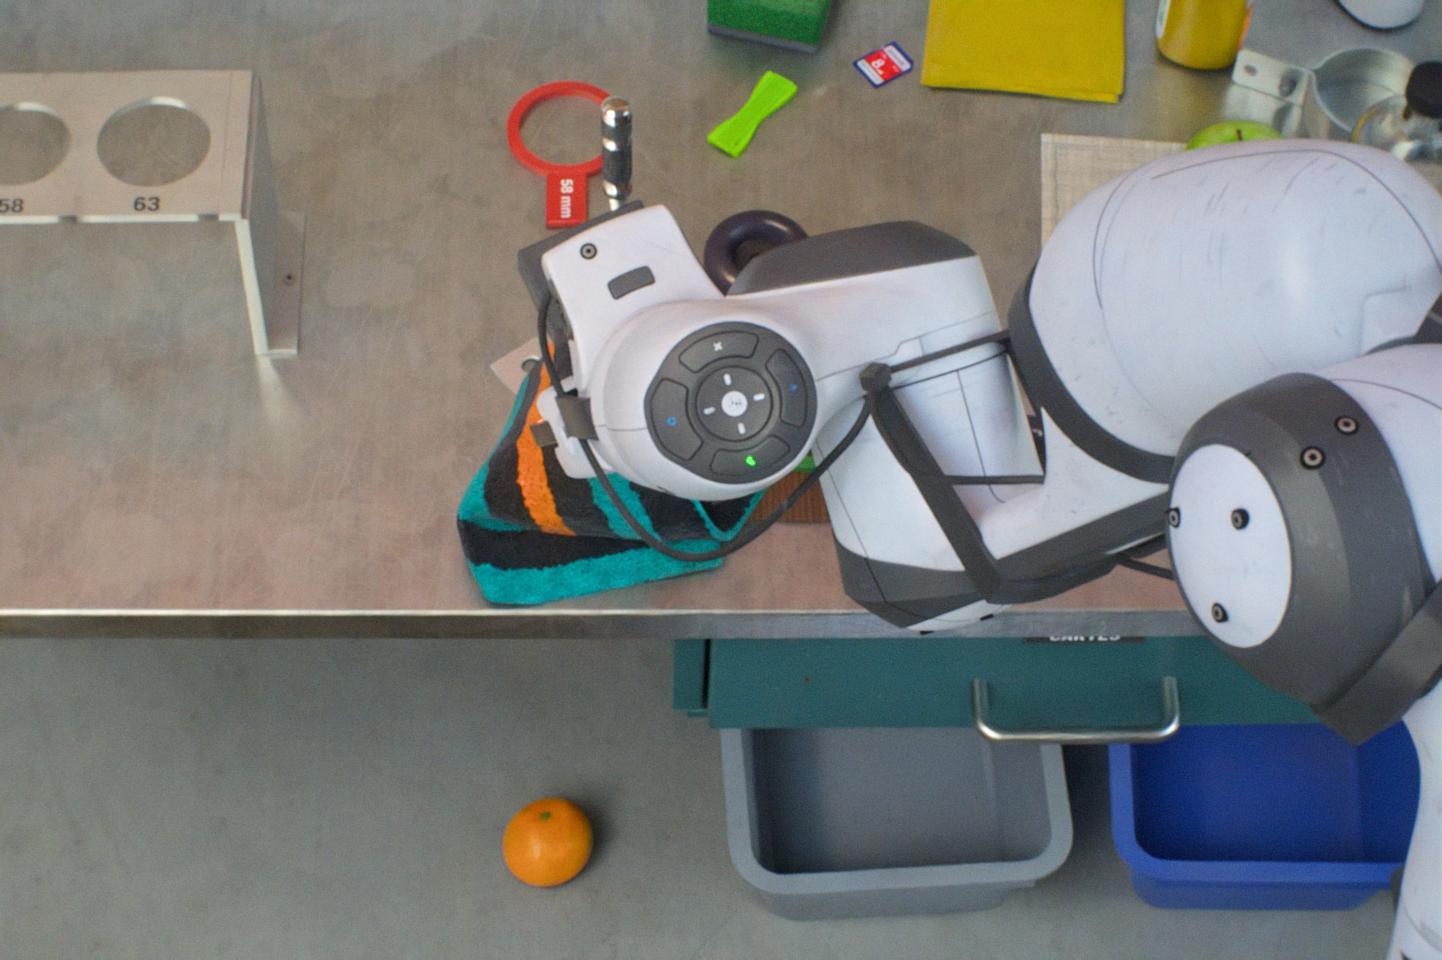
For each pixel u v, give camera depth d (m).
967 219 1.880
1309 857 2.361
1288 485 1.011
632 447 1.373
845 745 2.399
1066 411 1.220
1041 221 1.881
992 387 1.398
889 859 2.351
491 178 1.885
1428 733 1.047
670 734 2.404
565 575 1.740
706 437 1.340
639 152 1.899
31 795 2.359
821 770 2.388
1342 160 1.103
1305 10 1.976
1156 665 1.831
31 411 1.790
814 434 1.346
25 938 2.297
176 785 2.368
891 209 1.882
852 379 1.359
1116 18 1.953
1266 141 1.146
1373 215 1.092
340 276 1.845
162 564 1.740
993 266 1.863
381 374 1.810
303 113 1.907
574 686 2.423
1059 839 2.235
